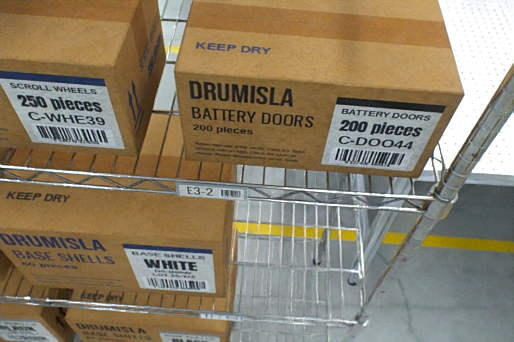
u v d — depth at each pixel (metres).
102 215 0.776
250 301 1.607
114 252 0.809
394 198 0.576
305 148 0.552
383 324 1.584
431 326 1.589
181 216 0.783
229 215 0.895
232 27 0.512
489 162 1.101
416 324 1.590
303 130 0.526
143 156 0.855
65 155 0.847
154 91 0.639
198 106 0.505
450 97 0.472
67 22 0.502
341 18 0.533
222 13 0.527
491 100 0.451
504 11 1.485
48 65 0.468
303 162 0.574
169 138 0.885
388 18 0.538
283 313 1.588
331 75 0.473
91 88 0.491
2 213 0.768
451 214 1.869
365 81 0.471
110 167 0.836
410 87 0.469
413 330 1.577
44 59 0.465
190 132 0.540
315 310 1.600
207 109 0.508
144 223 0.771
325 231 1.506
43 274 0.901
